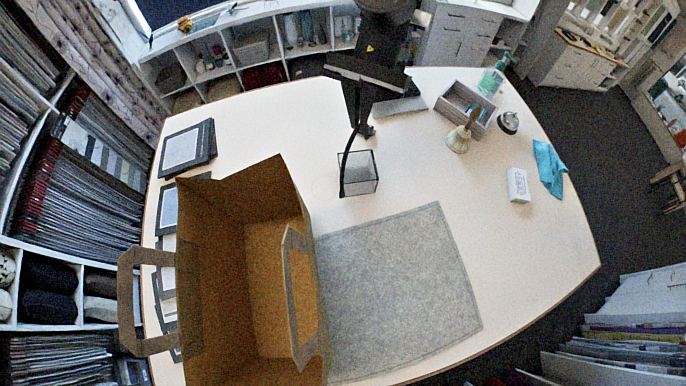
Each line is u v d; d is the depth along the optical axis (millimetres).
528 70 1955
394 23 188
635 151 1682
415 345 377
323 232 496
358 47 238
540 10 1411
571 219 474
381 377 350
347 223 504
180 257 218
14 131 352
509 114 589
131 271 145
